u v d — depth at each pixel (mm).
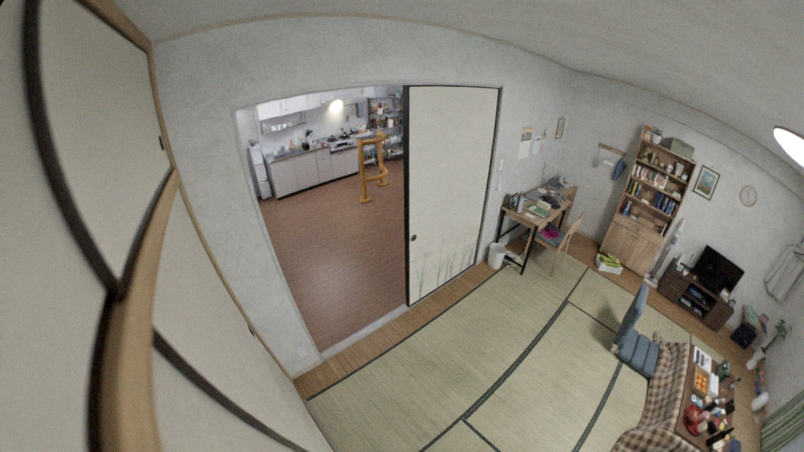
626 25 532
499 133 2176
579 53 1389
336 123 5002
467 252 2862
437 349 2210
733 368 1405
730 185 1565
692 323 2101
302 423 1159
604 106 2617
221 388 462
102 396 118
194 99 719
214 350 557
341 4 775
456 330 2372
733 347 1619
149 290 309
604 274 2942
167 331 339
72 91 109
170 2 285
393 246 3406
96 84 174
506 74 1848
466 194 2328
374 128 5657
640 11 375
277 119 4157
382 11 948
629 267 2943
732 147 1319
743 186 1403
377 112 5075
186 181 855
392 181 5112
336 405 1766
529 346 2192
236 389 558
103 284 206
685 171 2051
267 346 1568
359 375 1993
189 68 635
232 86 804
